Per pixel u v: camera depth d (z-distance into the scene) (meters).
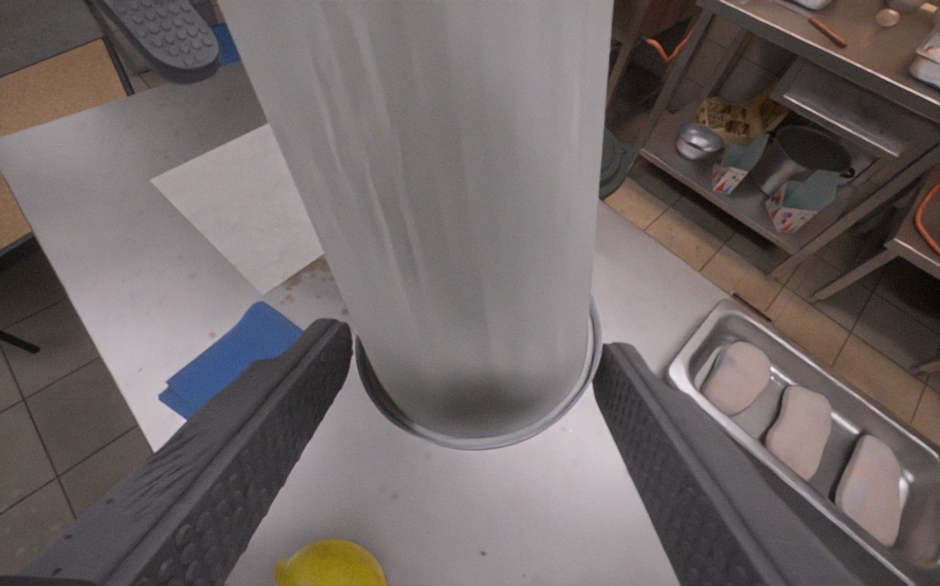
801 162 1.788
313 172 0.063
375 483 0.421
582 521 0.421
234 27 0.052
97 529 0.058
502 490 0.429
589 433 0.469
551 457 0.451
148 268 0.526
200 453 0.074
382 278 0.076
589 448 0.460
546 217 0.070
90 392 1.230
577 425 0.473
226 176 0.621
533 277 0.079
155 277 0.521
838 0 1.356
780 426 0.478
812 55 1.183
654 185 1.971
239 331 0.479
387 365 0.108
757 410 0.503
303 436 0.107
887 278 1.795
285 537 0.389
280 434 0.092
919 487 0.460
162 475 0.068
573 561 0.401
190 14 0.142
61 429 1.170
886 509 0.439
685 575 0.081
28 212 0.554
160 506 0.062
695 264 1.730
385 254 0.070
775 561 0.063
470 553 0.397
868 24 1.276
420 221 0.063
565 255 0.081
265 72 0.053
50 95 1.384
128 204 0.577
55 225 0.547
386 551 0.391
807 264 1.793
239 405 0.087
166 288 0.514
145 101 0.694
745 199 1.681
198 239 0.557
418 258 0.069
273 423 0.089
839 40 1.163
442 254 0.068
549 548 0.405
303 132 0.057
